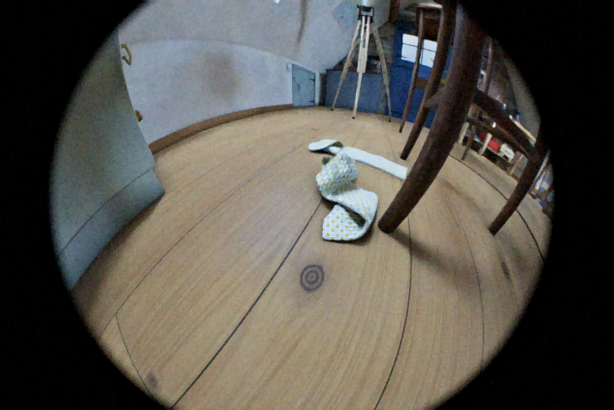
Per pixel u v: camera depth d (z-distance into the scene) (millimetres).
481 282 53
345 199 148
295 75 1337
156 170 287
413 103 1599
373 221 145
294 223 146
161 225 132
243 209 162
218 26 334
